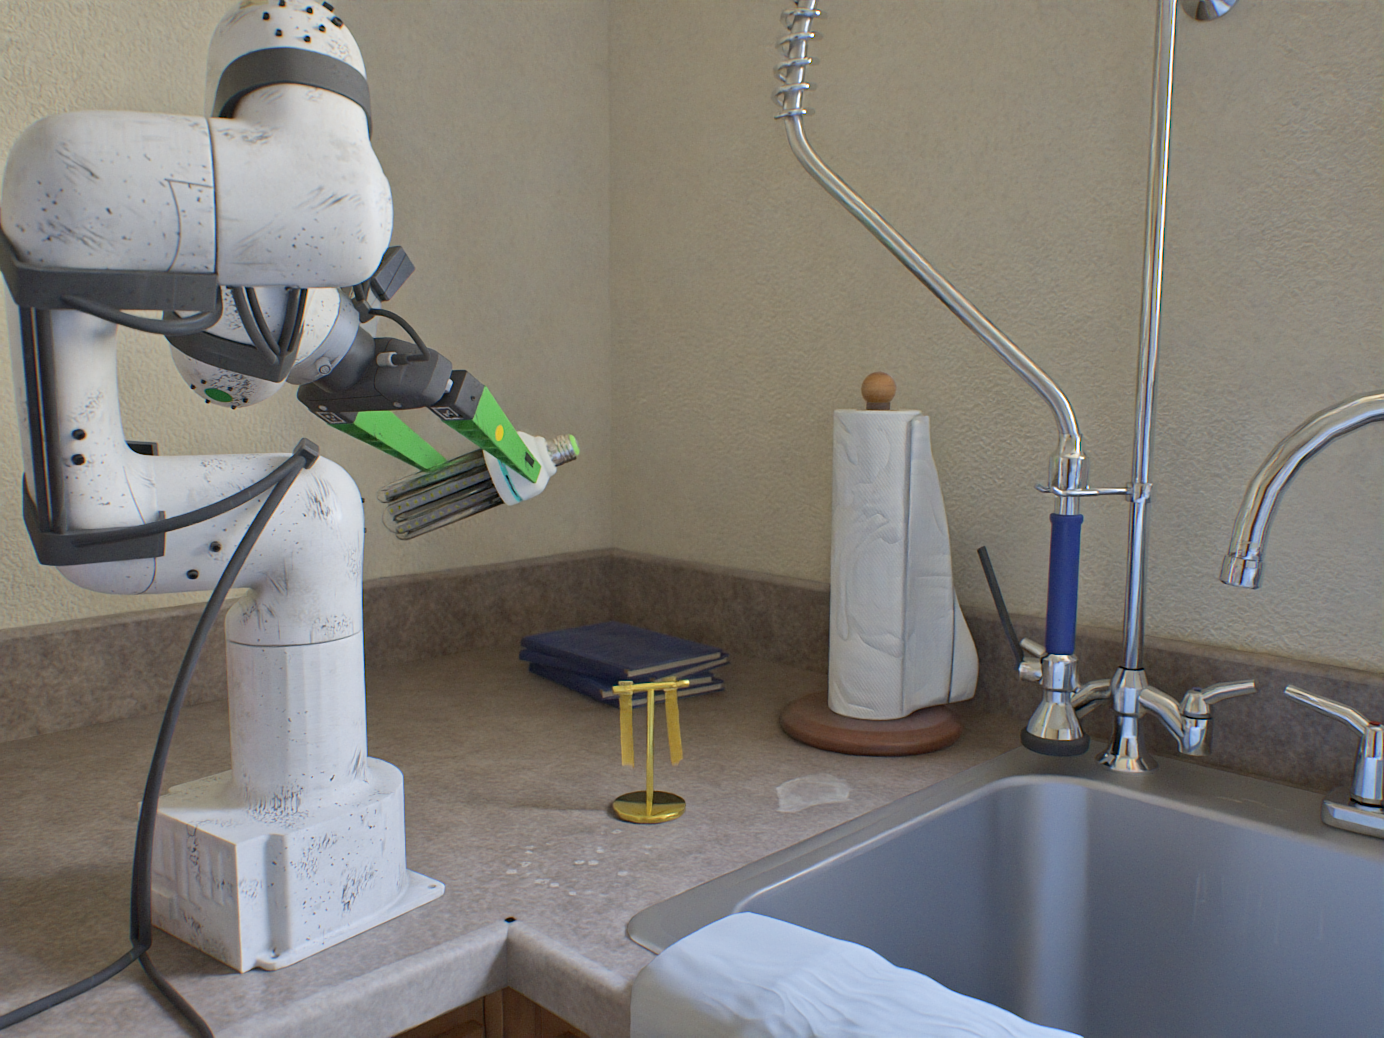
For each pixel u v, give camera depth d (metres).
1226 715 0.996
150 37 1.108
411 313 1.332
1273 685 0.966
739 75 1.345
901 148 1.200
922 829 0.881
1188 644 1.020
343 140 0.576
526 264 1.438
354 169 0.571
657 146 1.449
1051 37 1.075
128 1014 0.610
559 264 1.474
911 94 1.186
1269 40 0.945
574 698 1.205
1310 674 0.945
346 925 0.693
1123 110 1.034
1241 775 0.981
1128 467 1.060
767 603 1.358
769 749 1.044
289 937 0.663
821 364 1.298
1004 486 1.151
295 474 0.674
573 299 1.495
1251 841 0.874
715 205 1.389
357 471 1.303
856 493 1.044
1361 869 0.822
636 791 0.921
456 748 1.043
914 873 0.877
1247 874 0.877
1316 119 0.926
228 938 0.655
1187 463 1.022
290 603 0.681
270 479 0.658
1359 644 0.938
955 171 1.158
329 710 0.698
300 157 0.560
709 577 1.421
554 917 0.720
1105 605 1.087
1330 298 0.930
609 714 1.149
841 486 1.056
